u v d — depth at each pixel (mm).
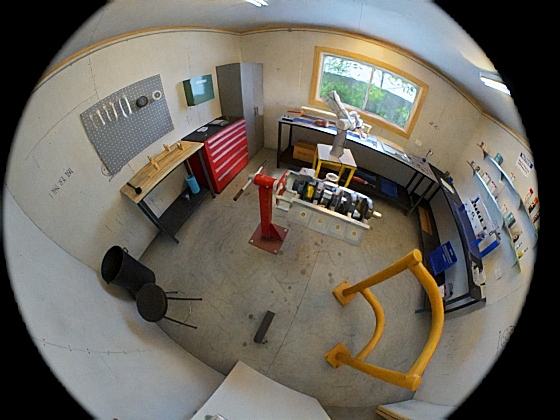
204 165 1741
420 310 1034
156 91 947
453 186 1278
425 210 1873
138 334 702
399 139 1741
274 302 1400
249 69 1565
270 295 1444
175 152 1409
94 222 872
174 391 366
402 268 652
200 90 1386
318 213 970
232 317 1292
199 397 427
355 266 1608
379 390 605
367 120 1821
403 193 2106
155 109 1105
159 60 759
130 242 1401
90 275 733
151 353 601
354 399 616
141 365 403
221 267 1615
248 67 1523
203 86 1386
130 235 1386
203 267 1602
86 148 583
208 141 1588
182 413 215
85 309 368
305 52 1381
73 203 590
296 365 988
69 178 494
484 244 533
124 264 967
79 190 635
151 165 1291
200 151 1580
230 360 1009
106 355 239
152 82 870
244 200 2215
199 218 2015
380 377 378
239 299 1410
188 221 1982
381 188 2129
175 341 1052
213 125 1828
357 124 1475
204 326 1206
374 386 667
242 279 1542
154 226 1749
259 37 1330
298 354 1062
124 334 554
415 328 992
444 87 615
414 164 1476
